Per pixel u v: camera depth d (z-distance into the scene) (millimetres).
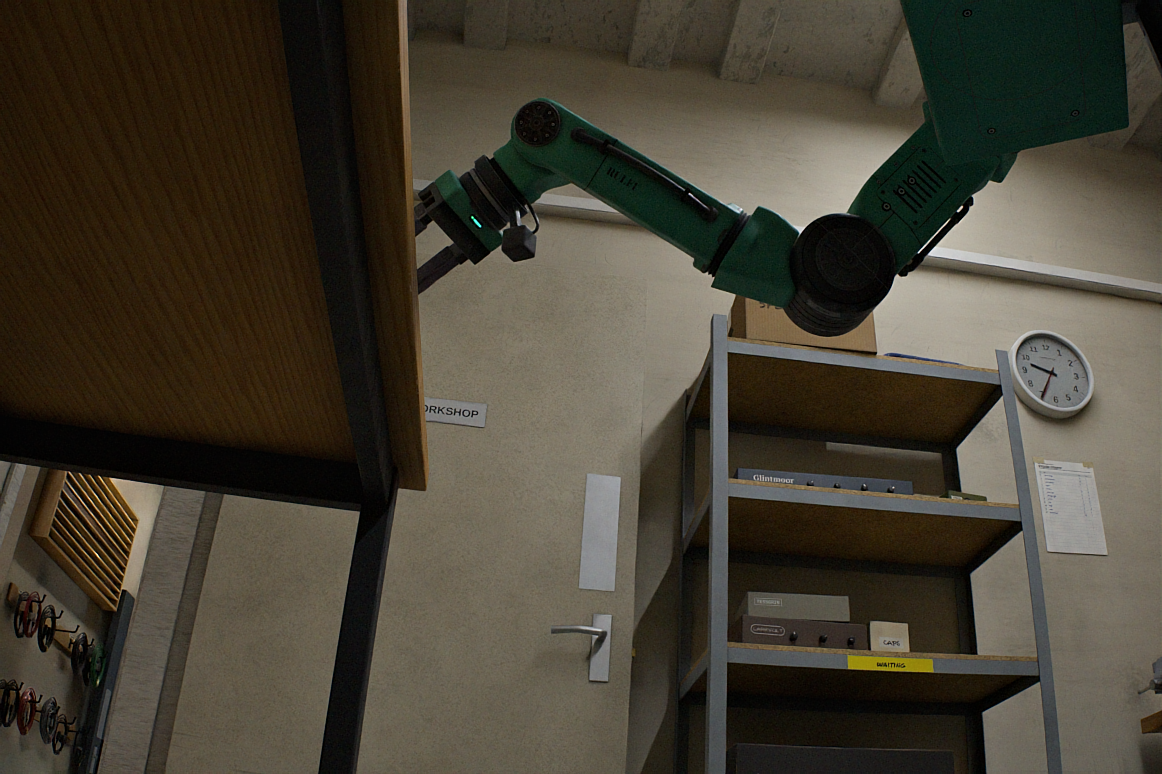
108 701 5521
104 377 1015
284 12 542
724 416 2356
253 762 2055
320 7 543
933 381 2577
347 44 625
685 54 3575
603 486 2512
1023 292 3234
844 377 2585
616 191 856
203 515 2388
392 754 2109
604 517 2469
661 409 2832
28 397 1067
